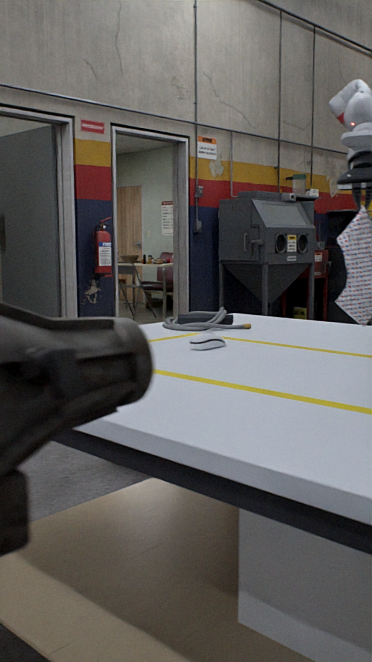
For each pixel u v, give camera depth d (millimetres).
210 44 6430
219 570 1582
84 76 5341
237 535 1771
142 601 1446
